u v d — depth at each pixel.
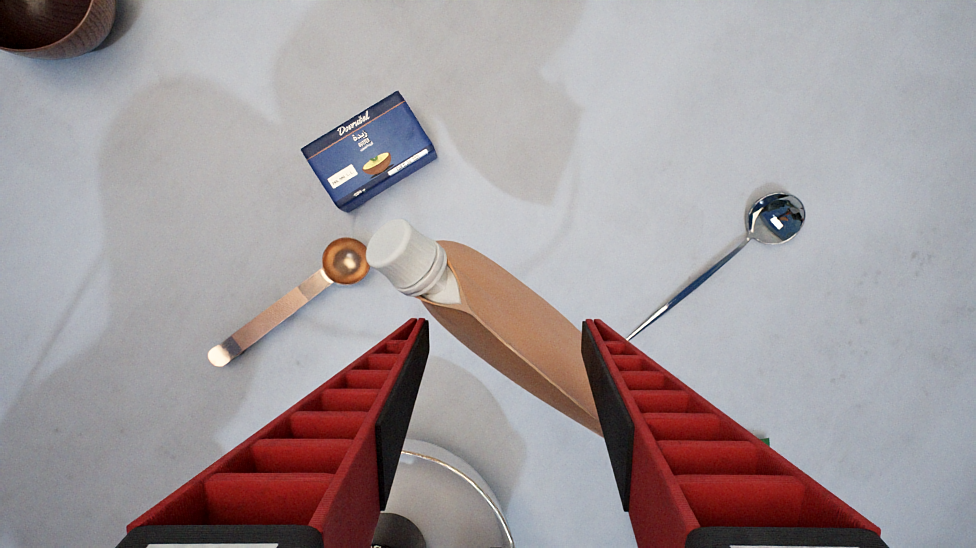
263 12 0.516
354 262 0.524
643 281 0.545
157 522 0.073
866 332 0.562
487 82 0.532
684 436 0.101
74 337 0.507
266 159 0.518
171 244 0.512
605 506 0.544
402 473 0.507
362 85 0.523
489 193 0.533
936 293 0.567
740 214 0.551
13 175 0.502
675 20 0.544
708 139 0.548
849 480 0.562
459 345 0.532
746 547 0.067
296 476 0.081
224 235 0.516
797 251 0.556
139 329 0.511
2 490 0.504
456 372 0.532
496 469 0.536
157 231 0.511
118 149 0.508
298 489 0.081
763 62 0.551
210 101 0.513
